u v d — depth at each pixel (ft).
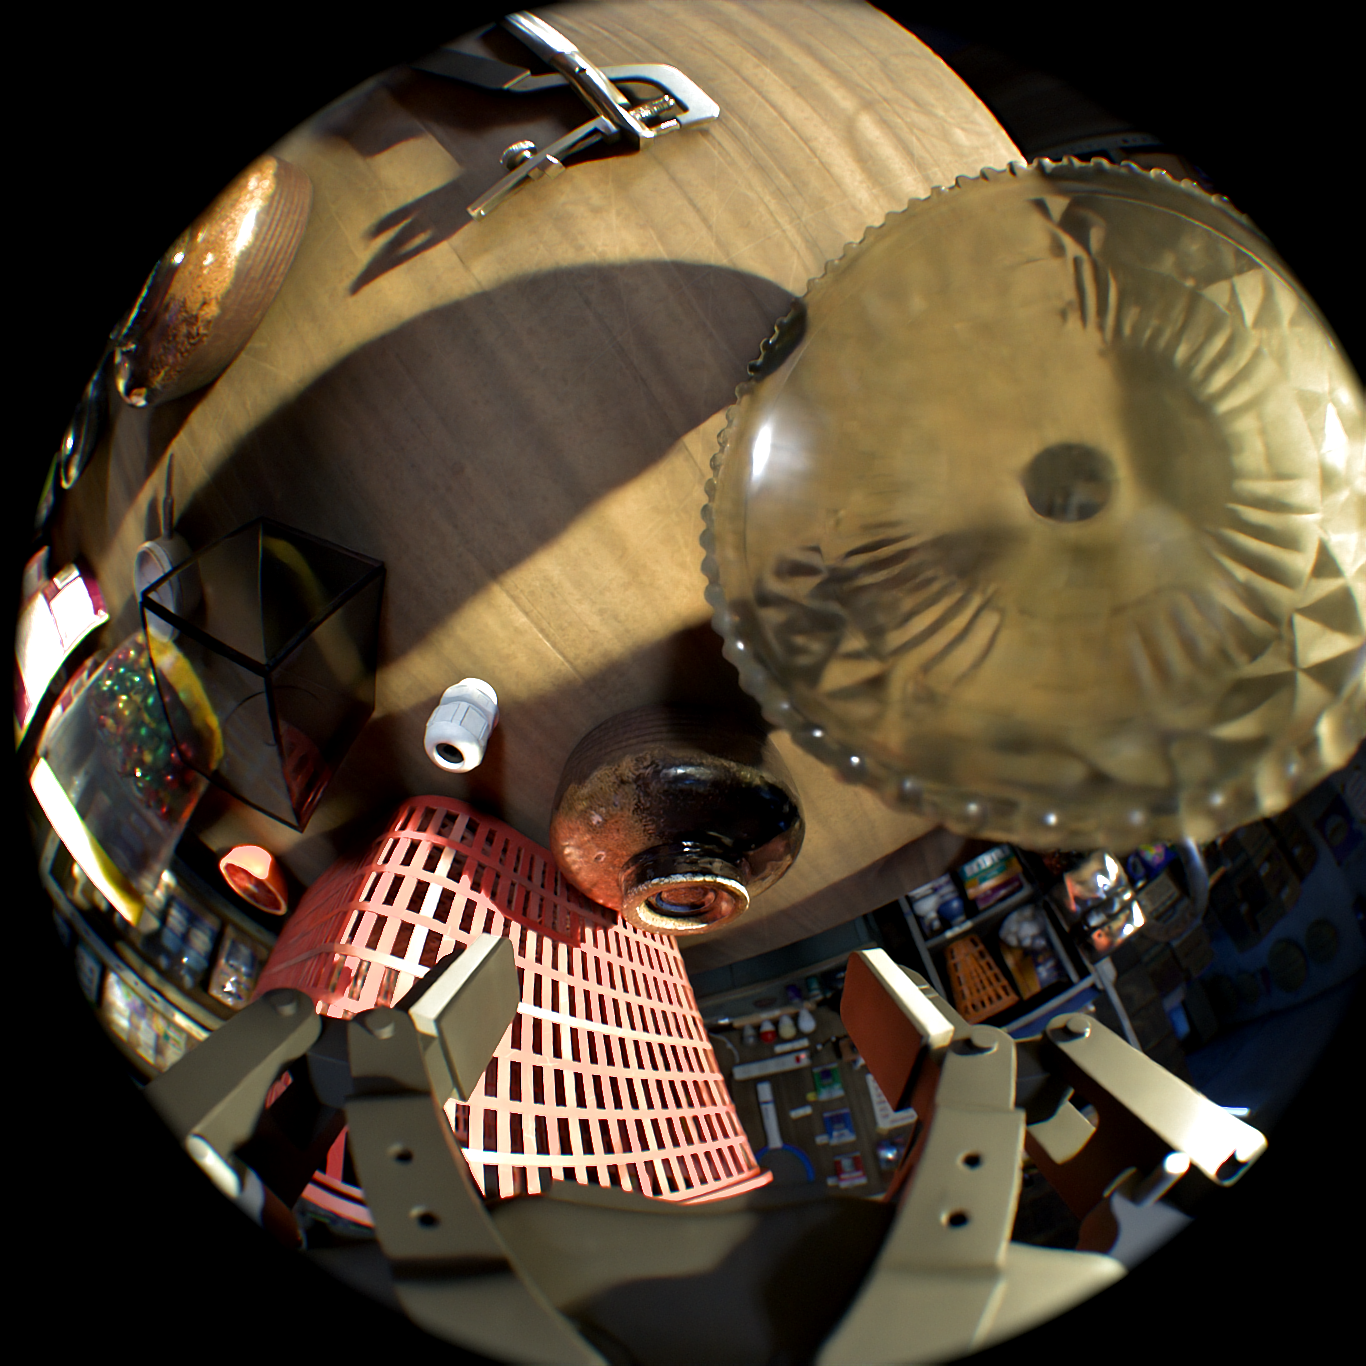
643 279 0.305
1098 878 0.617
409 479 0.380
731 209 0.260
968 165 0.186
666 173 0.221
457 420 0.357
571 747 0.642
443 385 0.329
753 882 0.616
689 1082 0.594
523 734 0.615
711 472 0.445
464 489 0.404
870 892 1.100
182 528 0.269
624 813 0.503
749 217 0.268
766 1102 3.240
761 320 0.348
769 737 0.673
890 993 0.223
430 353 0.302
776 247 0.294
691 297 0.324
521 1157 0.262
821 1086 3.205
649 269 0.298
